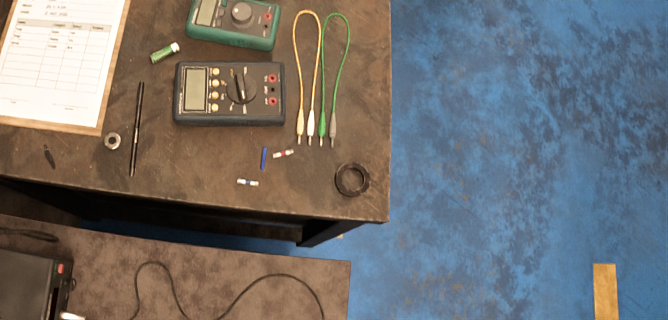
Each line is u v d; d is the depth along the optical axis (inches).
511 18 71.50
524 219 60.44
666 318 54.99
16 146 30.36
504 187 62.06
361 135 30.78
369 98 31.67
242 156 30.28
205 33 31.76
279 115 29.67
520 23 71.21
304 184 29.67
